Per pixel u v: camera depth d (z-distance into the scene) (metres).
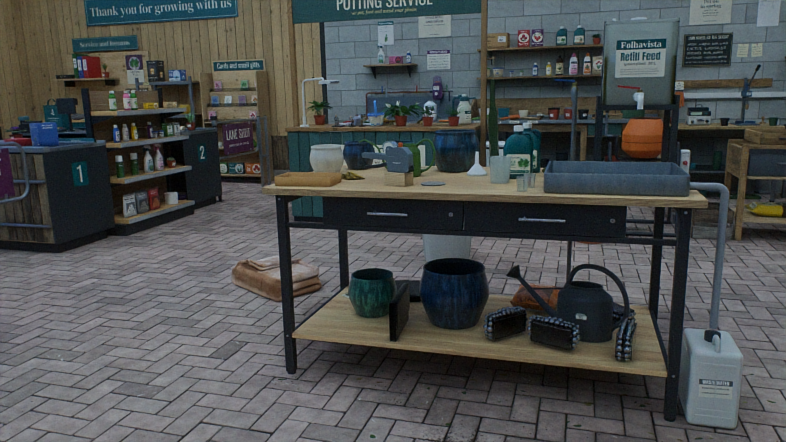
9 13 9.381
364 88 8.186
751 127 6.332
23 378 2.775
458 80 7.803
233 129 7.476
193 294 3.892
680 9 6.922
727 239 4.936
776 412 2.352
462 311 2.646
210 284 4.085
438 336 2.639
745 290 3.737
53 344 3.149
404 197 2.389
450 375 2.721
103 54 9.251
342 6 5.714
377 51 8.035
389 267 4.386
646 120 5.069
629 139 5.135
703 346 2.243
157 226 5.932
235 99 8.626
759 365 2.743
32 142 4.998
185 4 8.695
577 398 2.489
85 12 9.206
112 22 9.103
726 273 4.082
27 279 4.293
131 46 9.074
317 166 2.855
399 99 8.056
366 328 2.745
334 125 5.808
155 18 8.880
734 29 6.807
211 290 3.960
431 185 2.496
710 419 2.241
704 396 2.230
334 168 2.865
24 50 9.658
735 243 4.833
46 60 9.606
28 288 4.085
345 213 2.526
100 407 2.500
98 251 5.026
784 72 6.749
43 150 4.748
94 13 9.163
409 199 2.433
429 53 7.838
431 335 2.651
